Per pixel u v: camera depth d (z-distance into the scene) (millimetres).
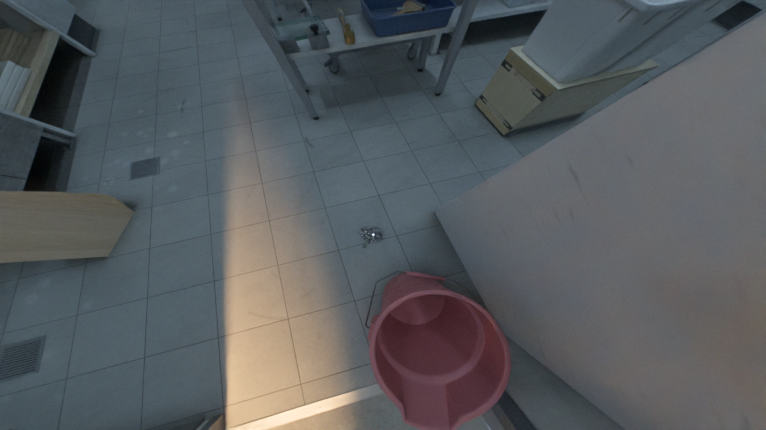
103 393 530
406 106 909
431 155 804
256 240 682
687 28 472
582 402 325
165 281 636
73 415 514
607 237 193
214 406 516
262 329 581
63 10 1024
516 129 796
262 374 540
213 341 571
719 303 140
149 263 659
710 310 145
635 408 239
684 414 190
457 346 416
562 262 257
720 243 129
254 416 508
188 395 526
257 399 520
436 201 726
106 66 1055
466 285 617
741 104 104
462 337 425
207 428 470
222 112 914
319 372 540
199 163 808
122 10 1266
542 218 259
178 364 552
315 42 588
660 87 127
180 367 549
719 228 127
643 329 195
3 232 483
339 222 702
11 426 508
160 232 699
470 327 413
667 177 139
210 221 711
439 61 1025
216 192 756
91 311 607
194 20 1209
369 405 512
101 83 1004
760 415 142
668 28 461
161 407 517
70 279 643
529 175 252
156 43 1126
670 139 131
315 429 496
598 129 166
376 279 628
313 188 755
